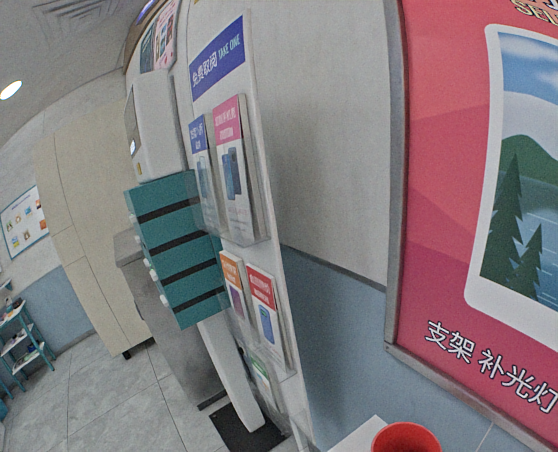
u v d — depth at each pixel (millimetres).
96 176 1156
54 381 1857
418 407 532
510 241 250
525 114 161
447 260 326
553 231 208
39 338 1921
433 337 410
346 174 380
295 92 345
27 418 1541
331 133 352
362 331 557
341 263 503
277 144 454
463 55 156
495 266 279
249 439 1392
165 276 667
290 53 293
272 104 398
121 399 1661
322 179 423
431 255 341
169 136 477
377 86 253
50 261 1717
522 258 249
